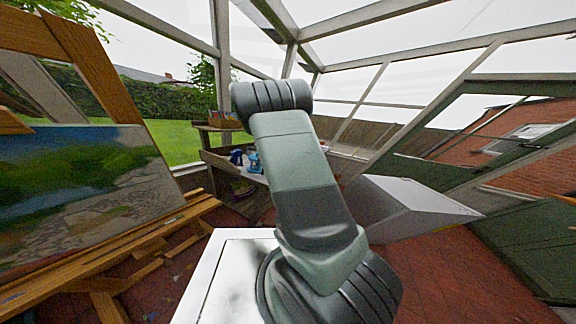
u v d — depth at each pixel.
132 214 0.376
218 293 0.204
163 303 0.641
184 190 0.965
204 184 1.093
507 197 1.266
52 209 0.248
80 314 0.579
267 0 0.631
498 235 1.220
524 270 0.976
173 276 0.745
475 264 1.065
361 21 0.732
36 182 0.215
